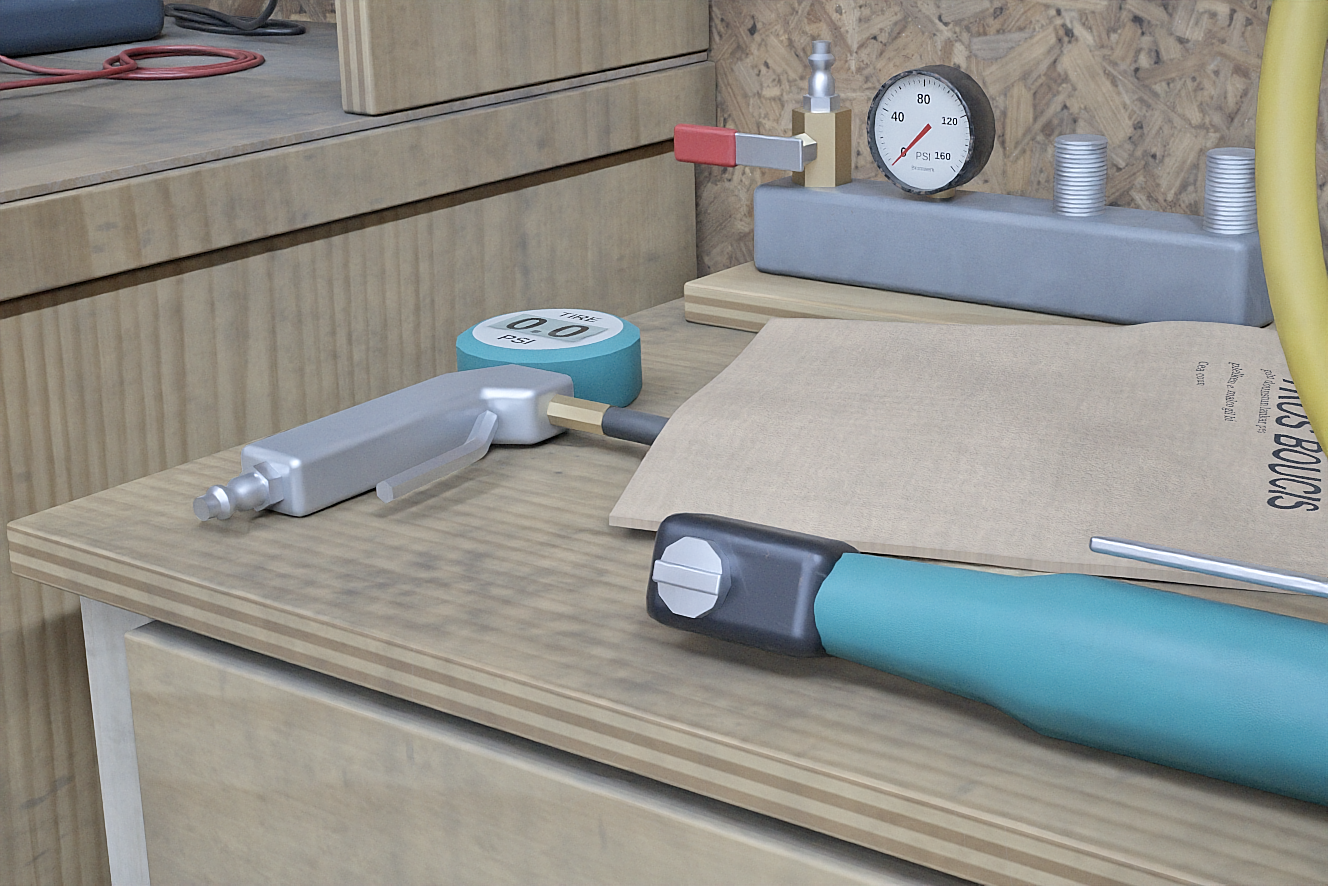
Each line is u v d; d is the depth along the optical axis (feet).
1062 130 3.192
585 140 3.300
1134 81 3.104
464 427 2.574
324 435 2.440
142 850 2.496
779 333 2.858
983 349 2.753
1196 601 1.740
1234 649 1.683
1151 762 1.778
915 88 2.985
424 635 2.072
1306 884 1.584
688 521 1.980
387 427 2.475
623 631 2.069
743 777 1.839
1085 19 3.126
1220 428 2.494
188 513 2.425
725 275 3.201
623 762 1.921
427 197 3.052
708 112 3.533
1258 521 2.261
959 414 2.511
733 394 2.587
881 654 1.871
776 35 3.454
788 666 1.981
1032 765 1.778
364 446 2.446
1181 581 2.145
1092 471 2.363
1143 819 1.685
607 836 1.947
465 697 2.025
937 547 2.208
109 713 2.467
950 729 1.846
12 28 3.589
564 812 1.973
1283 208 1.858
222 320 2.824
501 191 3.208
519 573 2.223
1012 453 2.396
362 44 2.929
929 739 1.829
